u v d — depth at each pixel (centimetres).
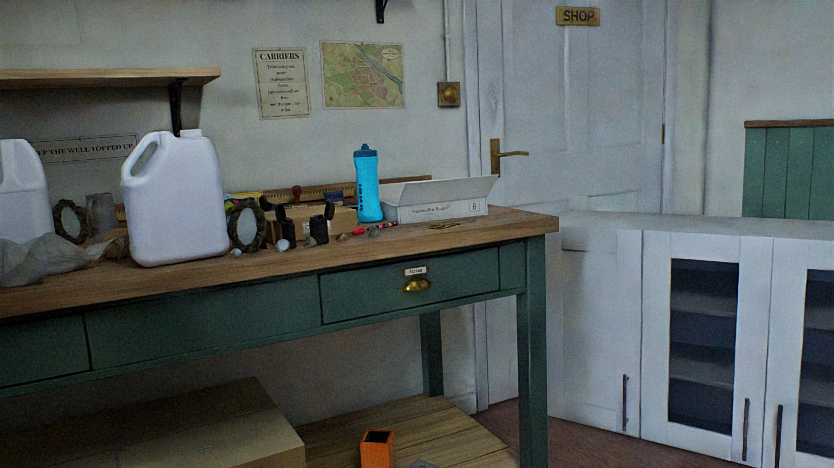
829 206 238.0
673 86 268.6
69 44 168.5
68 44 168.4
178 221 122.5
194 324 125.7
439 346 224.5
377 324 222.6
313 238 134.2
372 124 210.8
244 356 202.6
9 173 124.6
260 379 206.1
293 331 135.4
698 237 196.0
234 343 130.1
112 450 151.1
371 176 162.0
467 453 186.8
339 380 219.1
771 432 194.2
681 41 268.8
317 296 136.6
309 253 130.2
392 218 161.8
